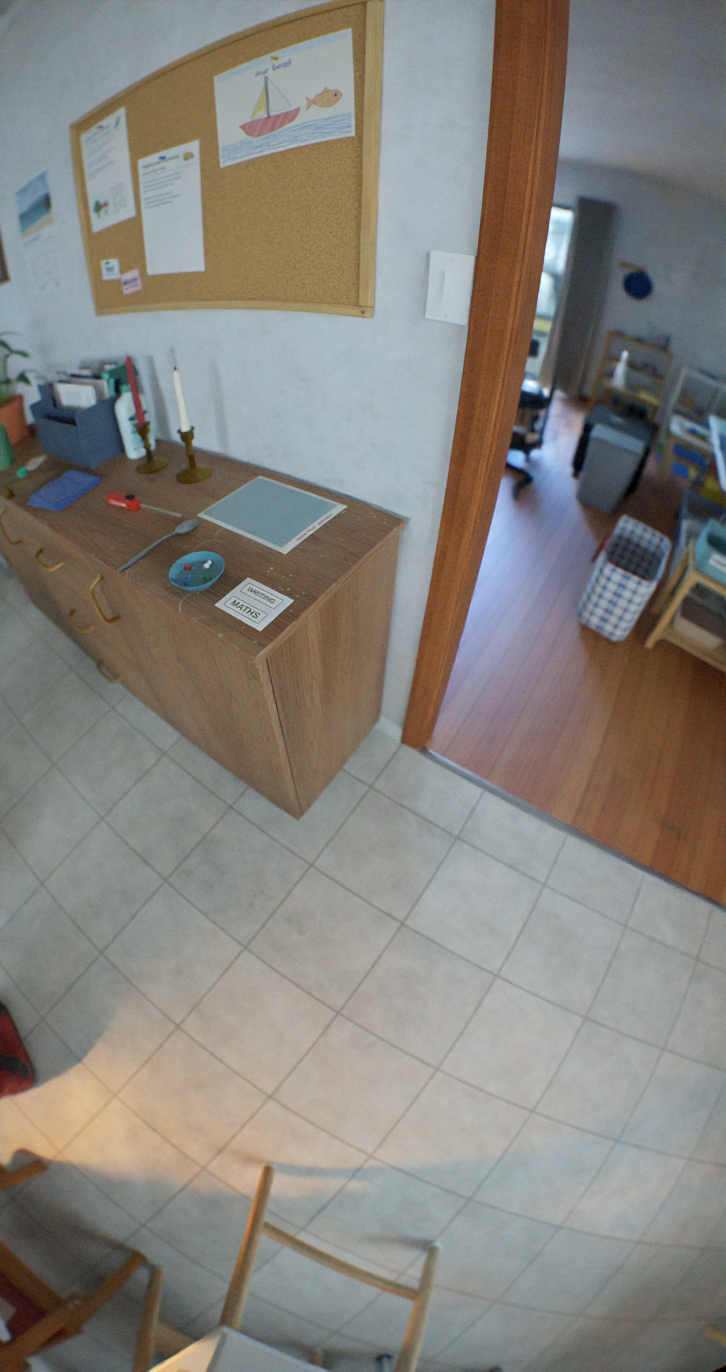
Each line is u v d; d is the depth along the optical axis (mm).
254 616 713
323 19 228
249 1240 388
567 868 1221
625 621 1671
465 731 1531
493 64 234
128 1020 906
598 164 2071
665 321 2867
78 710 1538
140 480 1006
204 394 971
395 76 299
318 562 801
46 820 1260
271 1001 986
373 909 1161
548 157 343
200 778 1400
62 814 1280
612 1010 929
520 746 1493
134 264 759
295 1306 349
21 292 1038
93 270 823
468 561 892
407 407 733
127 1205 525
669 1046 824
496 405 633
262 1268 442
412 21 210
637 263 2633
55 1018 868
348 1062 885
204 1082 821
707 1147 564
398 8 194
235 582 767
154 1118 730
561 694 1630
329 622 841
